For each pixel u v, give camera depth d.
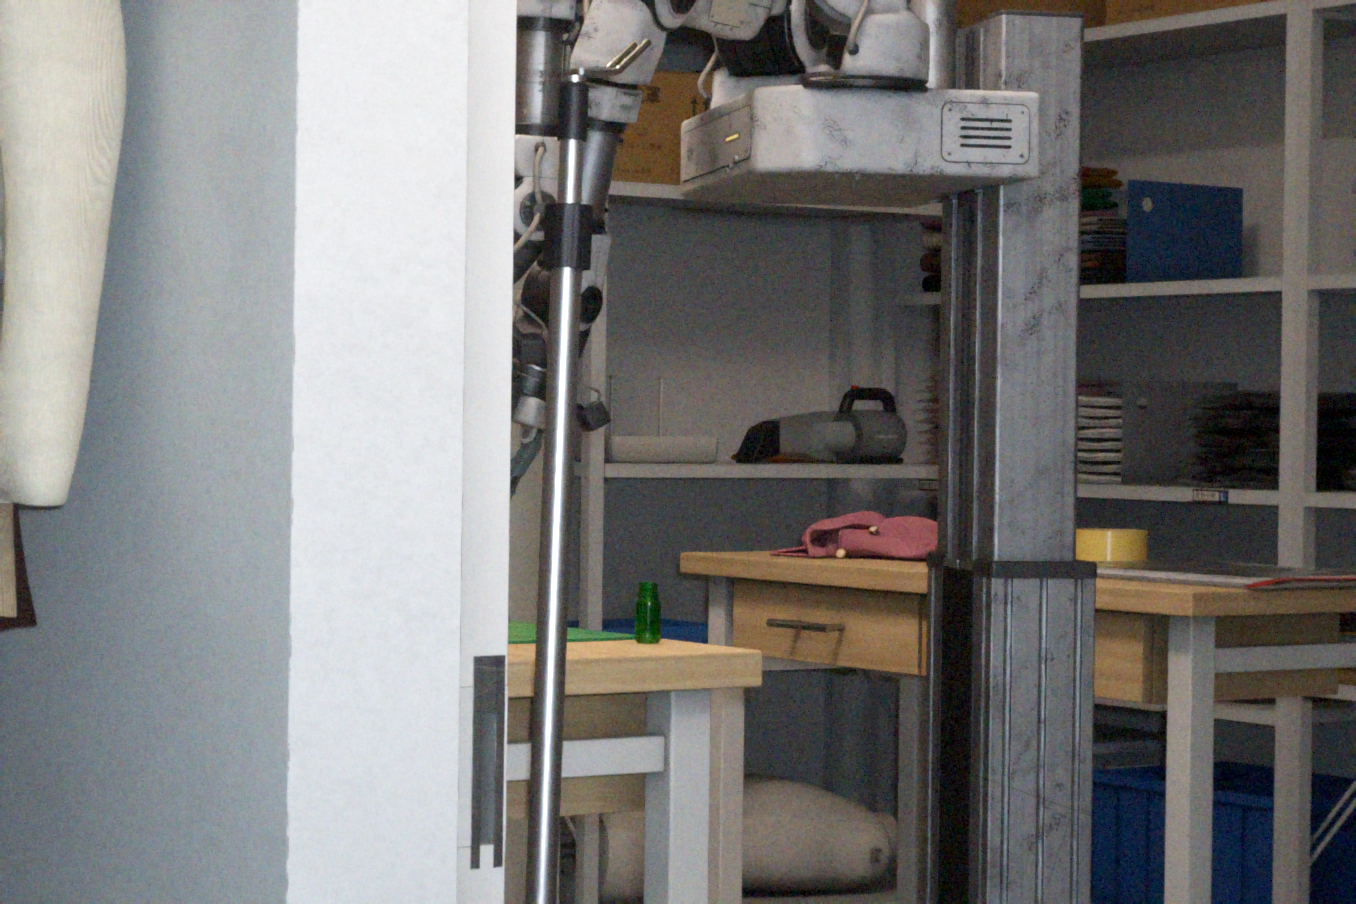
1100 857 5.849
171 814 1.989
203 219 1.955
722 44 3.144
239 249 1.911
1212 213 5.916
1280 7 5.410
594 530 5.491
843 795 6.382
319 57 1.855
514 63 1.969
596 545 5.494
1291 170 5.385
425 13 1.895
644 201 5.961
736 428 6.215
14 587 2.033
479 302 1.957
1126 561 3.998
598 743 2.460
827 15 2.785
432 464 1.903
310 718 1.858
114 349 2.069
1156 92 6.328
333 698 1.867
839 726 6.333
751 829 5.839
